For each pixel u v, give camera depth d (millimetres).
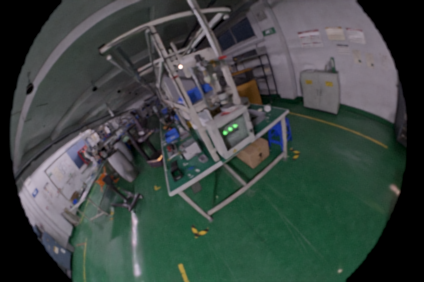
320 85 1634
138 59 3287
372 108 729
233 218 1202
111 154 2419
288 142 1802
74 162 3445
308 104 2170
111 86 4549
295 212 909
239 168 1851
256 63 3318
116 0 579
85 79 2119
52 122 1765
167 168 1178
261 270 552
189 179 949
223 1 1897
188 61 668
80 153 4056
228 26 3144
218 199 1523
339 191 725
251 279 499
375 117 691
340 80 1324
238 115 790
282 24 1706
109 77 3027
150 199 1982
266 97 3850
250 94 2473
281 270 459
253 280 481
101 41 1332
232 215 1241
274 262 572
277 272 459
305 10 942
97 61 1896
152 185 2341
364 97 872
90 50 1289
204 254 905
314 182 1040
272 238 807
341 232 370
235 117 785
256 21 2172
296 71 2319
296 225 786
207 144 915
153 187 2270
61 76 1007
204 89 1025
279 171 1460
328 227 532
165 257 933
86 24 533
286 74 2441
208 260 827
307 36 1418
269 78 3307
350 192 597
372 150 583
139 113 13255
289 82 2505
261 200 1247
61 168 2340
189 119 901
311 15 930
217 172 1979
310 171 1186
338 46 909
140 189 2365
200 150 1208
